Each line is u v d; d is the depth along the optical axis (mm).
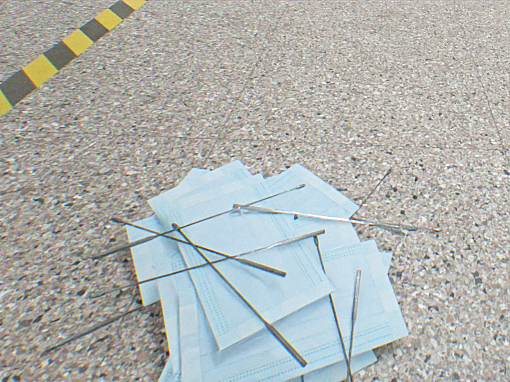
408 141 694
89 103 673
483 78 898
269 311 397
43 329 398
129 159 586
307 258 449
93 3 958
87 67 752
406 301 466
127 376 376
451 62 940
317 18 1041
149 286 425
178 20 942
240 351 378
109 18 908
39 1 933
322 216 498
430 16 1141
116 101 685
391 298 445
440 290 482
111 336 401
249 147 636
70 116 643
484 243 544
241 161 610
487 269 513
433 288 483
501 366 422
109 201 525
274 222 479
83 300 424
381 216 559
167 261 435
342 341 401
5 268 441
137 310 423
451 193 610
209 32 914
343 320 417
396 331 423
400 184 612
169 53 824
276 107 725
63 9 917
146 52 817
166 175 571
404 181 618
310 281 429
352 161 639
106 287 438
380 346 424
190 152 612
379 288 450
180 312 390
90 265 455
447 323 452
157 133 636
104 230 492
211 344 377
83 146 595
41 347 386
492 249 538
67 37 824
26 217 493
